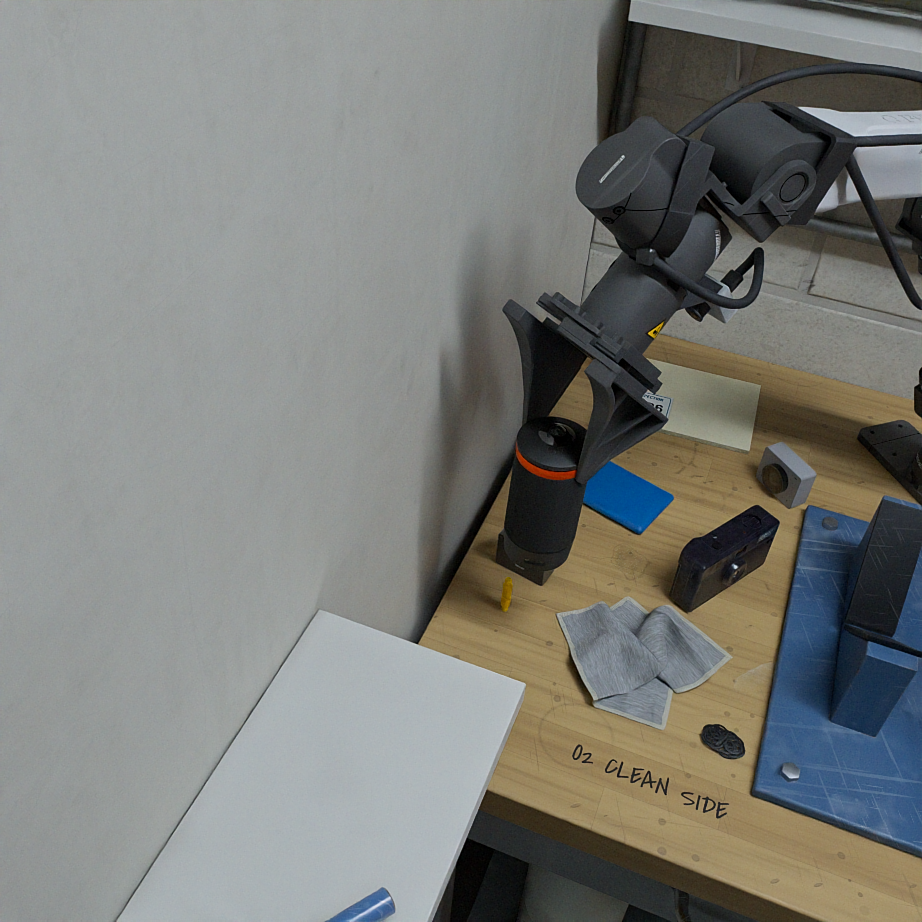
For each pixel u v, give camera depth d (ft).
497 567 3.192
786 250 3.795
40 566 1.206
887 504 2.970
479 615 3.043
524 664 2.917
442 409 2.704
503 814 2.670
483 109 2.283
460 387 2.814
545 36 2.585
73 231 1.085
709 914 2.882
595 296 2.286
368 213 1.833
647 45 3.513
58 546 1.228
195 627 1.658
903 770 2.679
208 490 1.559
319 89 1.516
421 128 1.957
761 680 2.921
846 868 2.508
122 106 1.100
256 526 1.771
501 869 4.707
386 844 1.810
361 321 1.957
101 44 1.040
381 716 2.007
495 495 3.758
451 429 2.857
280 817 1.837
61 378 1.139
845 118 2.266
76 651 1.337
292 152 1.495
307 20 1.422
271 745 1.946
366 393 2.104
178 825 1.835
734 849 2.529
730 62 3.421
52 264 1.068
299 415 1.807
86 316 1.148
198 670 1.719
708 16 2.923
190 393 1.420
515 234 2.892
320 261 1.699
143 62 1.112
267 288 1.547
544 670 2.905
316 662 2.096
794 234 3.744
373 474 2.308
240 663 1.887
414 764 1.932
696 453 3.656
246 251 1.452
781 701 2.823
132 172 1.150
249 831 1.814
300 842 1.804
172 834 1.821
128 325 1.231
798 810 2.602
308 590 2.123
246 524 1.729
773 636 3.044
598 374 2.139
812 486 3.557
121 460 1.304
